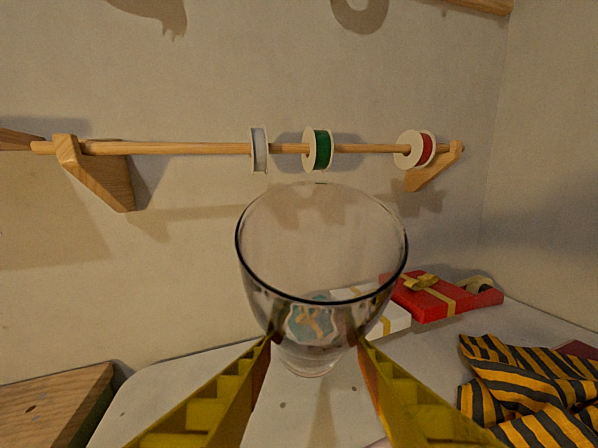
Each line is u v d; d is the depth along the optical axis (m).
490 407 0.294
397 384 0.088
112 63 0.326
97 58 0.320
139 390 0.358
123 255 0.381
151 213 0.381
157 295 0.411
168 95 0.355
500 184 0.582
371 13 0.426
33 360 0.371
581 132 0.439
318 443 0.274
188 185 0.390
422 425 0.072
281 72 0.399
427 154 0.379
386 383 0.087
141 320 0.411
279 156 0.428
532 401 0.269
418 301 0.406
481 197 0.621
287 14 0.383
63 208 0.343
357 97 0.452
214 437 0.062
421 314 0.382
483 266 0.646
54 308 0.366
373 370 0.101
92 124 0.333
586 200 0.442
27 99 0.307
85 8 0.306
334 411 0.312
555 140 0.475
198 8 0.344
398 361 0.391
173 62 0.348
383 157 0.498
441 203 0.579
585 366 0.360
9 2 0.284
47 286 0.357
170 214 0.390
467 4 0.477
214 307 0.449
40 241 0.342
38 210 0.334
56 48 0.306
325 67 0.420
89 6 0.307
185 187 0.389
